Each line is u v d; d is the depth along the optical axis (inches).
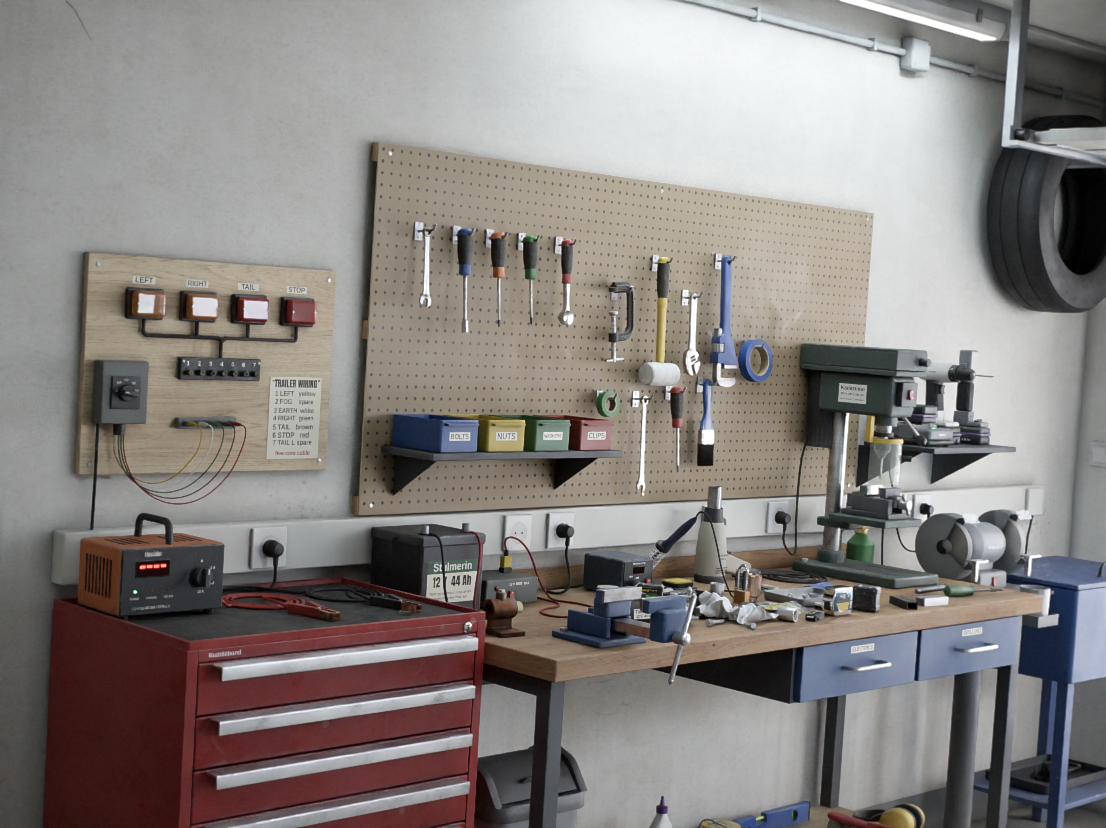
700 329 178.21
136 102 132.29
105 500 133.26
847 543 194.58
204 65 136.15
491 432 150.52
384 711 129.11
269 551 140.76
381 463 150.56
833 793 198.06
